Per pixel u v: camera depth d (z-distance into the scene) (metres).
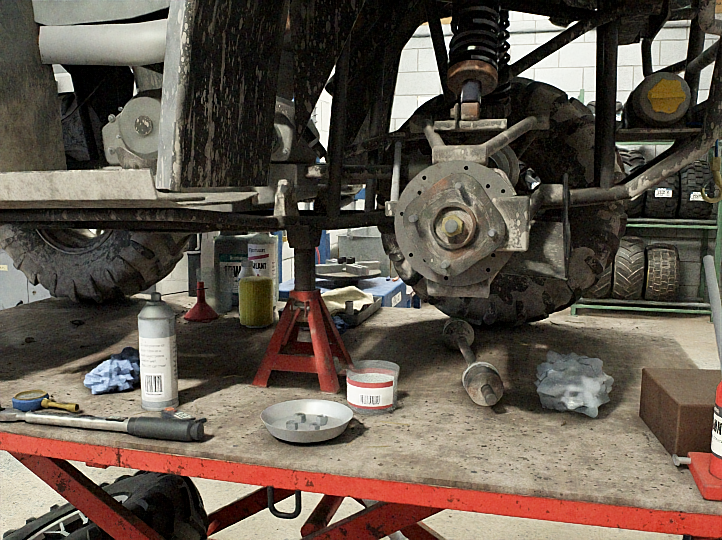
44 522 2.002
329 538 1.341
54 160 1.470
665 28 6.243
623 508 0.908
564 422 1.190
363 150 1.412
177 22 0.925
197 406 1.273
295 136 1.458
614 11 1.217
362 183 2.083
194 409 1.257
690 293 6.489
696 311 5.923
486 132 1.435
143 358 1.240
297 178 1.477
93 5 1.410
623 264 6.021
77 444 1.121
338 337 1.456
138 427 1.107
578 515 0.924
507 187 0.974
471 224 0.962
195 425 1.093
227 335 1.830
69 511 2.040
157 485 1.828
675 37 6.231
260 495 2.080
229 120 1.167
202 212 1.125
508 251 0.985
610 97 1.269
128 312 2.123
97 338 1.789
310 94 1.327
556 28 6.474
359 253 5.564
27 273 2.198
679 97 1.205
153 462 1.087
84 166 1.667
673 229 6.456
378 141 1.405
